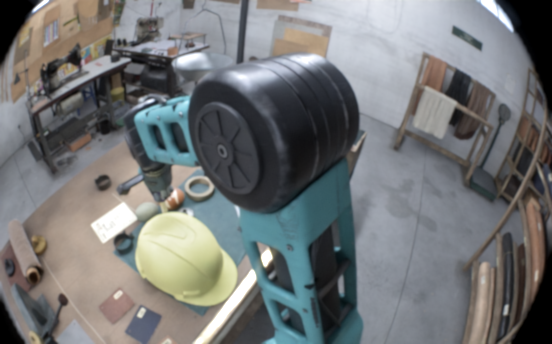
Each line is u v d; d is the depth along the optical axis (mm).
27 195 1817
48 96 1771
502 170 2657
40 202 1801
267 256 789
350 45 3086
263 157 156
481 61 2167
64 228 740
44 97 1723
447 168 2843
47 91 1697
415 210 2246
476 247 1945
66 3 1941
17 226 615
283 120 142
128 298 621
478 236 2049
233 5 3506
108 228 779
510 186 2393
